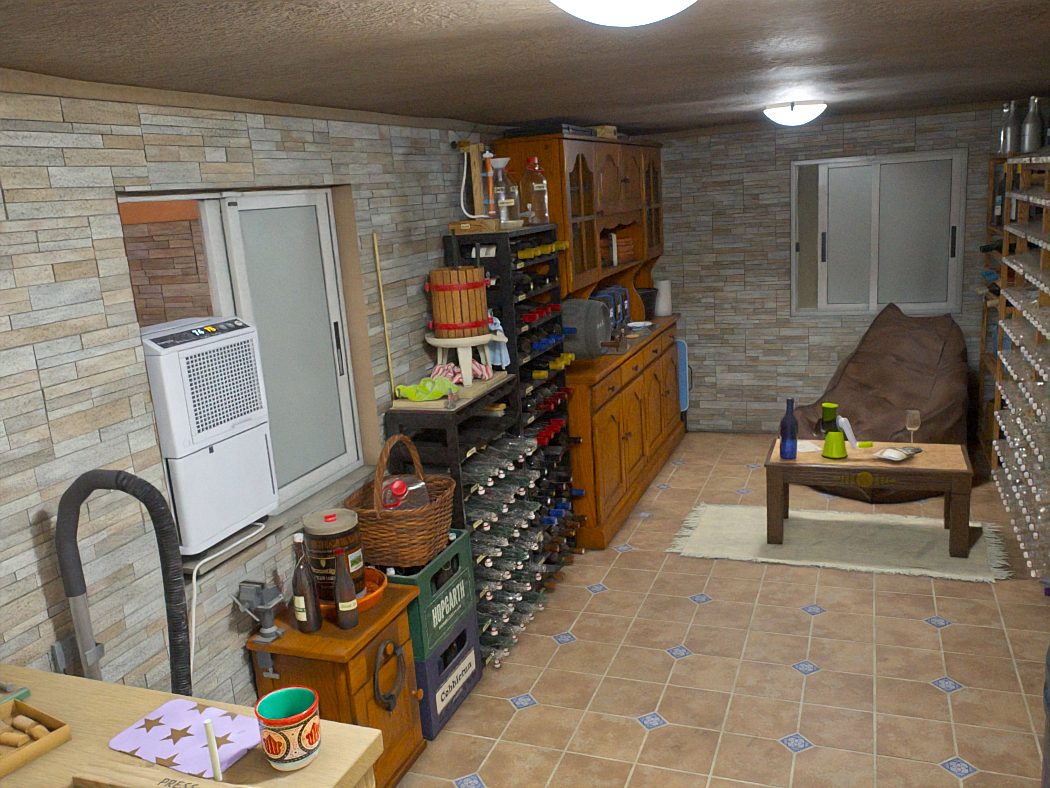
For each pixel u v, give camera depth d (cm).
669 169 577.7
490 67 226.3
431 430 336.9
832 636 330.7
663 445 552.5
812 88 356.0
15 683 164.4
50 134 185.4
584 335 414.4
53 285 187.1
